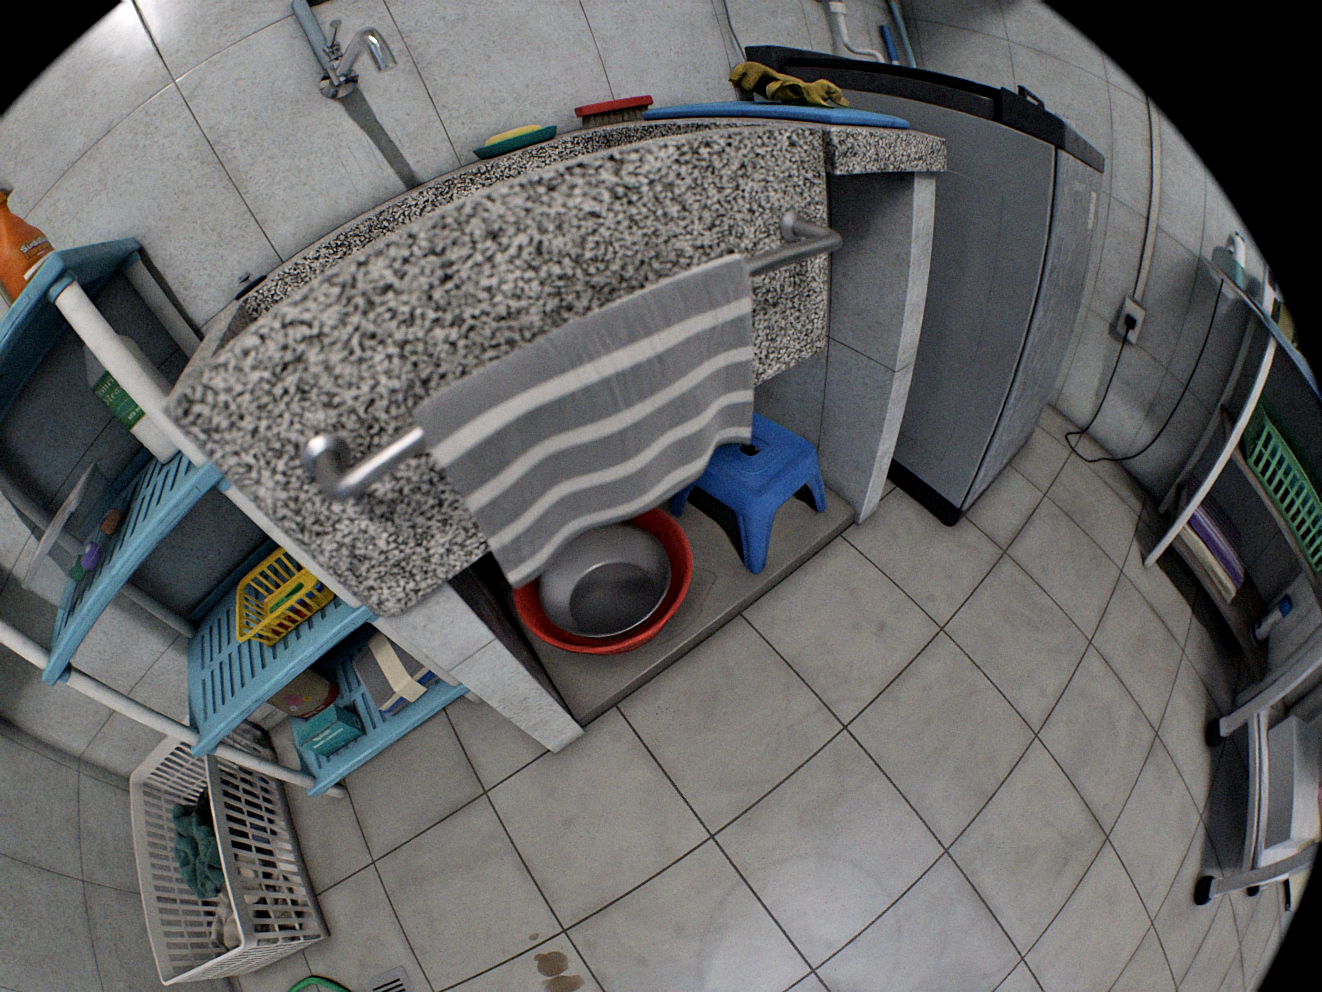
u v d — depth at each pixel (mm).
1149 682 525
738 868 690
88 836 620
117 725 756
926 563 842
